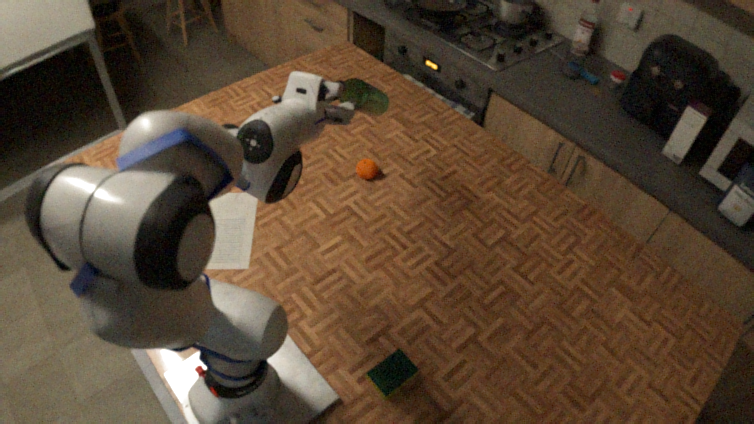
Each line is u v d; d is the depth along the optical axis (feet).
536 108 5.331
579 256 4.332
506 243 4.387
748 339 4.540
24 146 8.805
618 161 4.814
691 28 5.113
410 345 3.662
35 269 6.862
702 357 3.659
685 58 4.536
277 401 3.242
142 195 1.382
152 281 1.375
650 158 4.873
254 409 2.992
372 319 3.794
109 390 5.737
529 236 4.459
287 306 3.823
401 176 4.889
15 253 7.027
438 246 4.319
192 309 1.853
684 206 4.420
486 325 3.811
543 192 4.865
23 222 7.475
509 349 3.676
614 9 5.804
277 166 2.537
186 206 1.403
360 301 3.897
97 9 9.797
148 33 12.010
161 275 1.357
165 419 5.579
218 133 1.828
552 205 4.749
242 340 2.268
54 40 6.164
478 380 3.495
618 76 5.620
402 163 5.020
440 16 6.266
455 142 5.303
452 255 4.261
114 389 5.755
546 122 5.321
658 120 5.042
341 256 4.185
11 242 7.168
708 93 5.356
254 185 2.606
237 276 3.980
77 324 6.318
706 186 4.648
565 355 3.657
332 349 3.601
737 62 4.856
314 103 2.694
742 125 4.058
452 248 4.313
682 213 4.474
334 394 3.307
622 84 5.697
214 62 11.021
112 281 1.480
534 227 4.538
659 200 4.765
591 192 5.460
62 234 1.354
